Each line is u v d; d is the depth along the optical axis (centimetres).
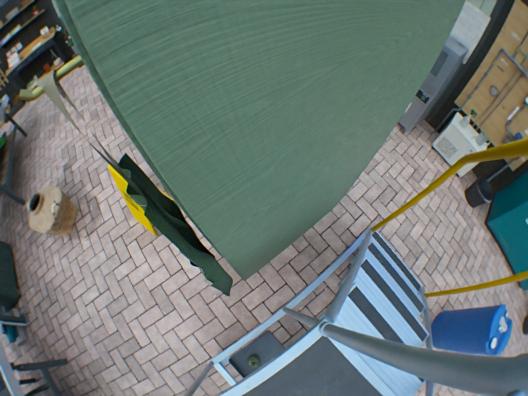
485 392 5.2
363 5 15.7
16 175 181.4
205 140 19.0
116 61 8.7
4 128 230.6
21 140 209.0
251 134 23.0
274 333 131.6
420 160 193.8
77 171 182.3
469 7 85.5
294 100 23.1
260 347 111.5
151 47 9.5
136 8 7.1
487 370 6.2
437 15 25.8
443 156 191.7
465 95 153.1
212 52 12.4
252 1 10.6
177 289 142.6
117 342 121.3
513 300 122.3
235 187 30.2
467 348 80.7
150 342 124.6
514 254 127.5
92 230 157.3
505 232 134.9
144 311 133.9
